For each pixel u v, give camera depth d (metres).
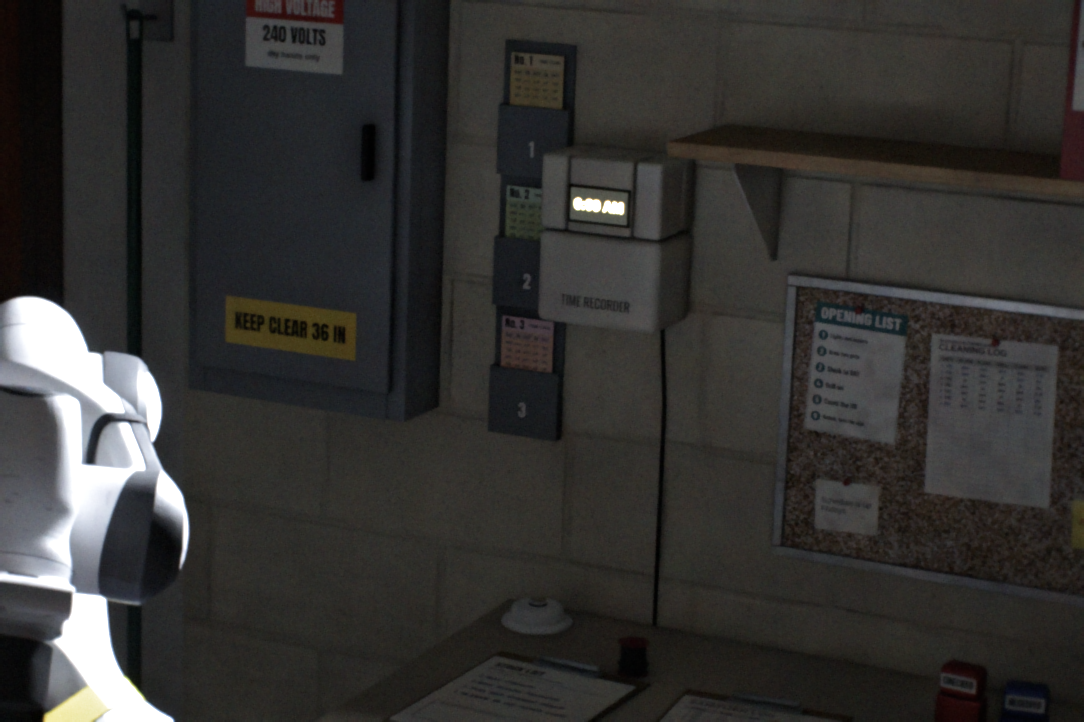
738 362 3.428
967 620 3.354
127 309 3.773
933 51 3.227
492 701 3.210
